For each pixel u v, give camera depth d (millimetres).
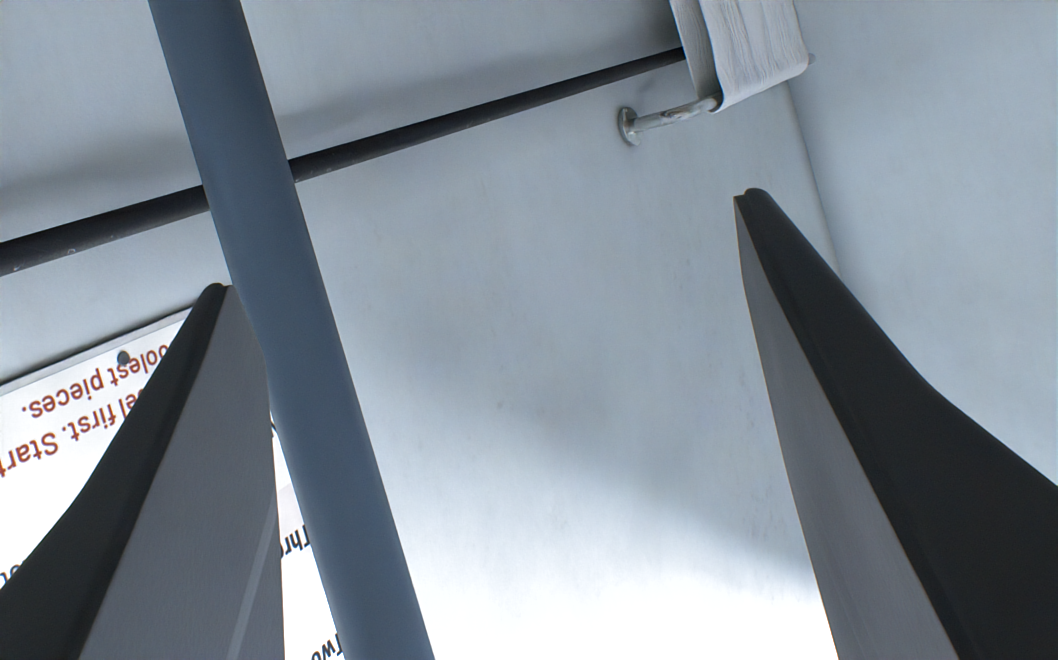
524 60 943
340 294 692
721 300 1174
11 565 478
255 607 96
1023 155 1354
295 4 716
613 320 972
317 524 346
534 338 862
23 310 513
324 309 349
